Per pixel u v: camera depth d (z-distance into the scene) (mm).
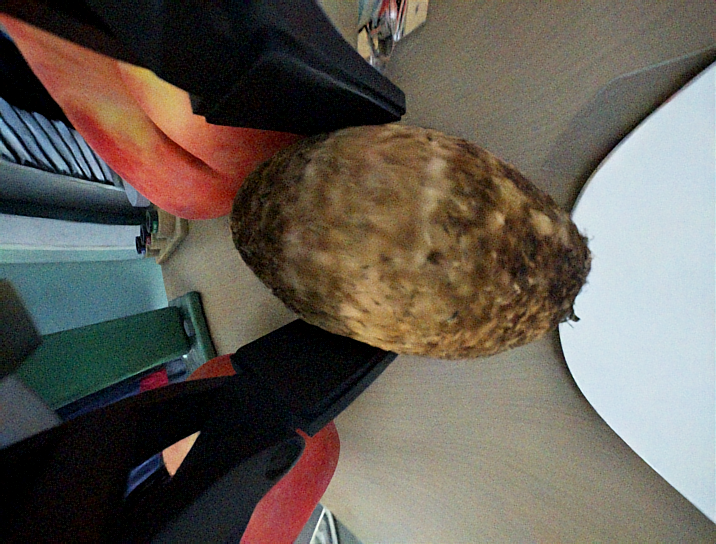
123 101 57
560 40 55
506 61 60
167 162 58
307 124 51
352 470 128
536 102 57
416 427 97
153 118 51
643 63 50
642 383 51
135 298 1076
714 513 52
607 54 52
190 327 188
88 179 859
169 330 188
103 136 53
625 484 62
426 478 98
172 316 194
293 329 67
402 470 105
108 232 835
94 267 976
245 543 60
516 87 59
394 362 99
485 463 81
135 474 831
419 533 105
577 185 55
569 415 64
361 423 115
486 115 64
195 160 64
